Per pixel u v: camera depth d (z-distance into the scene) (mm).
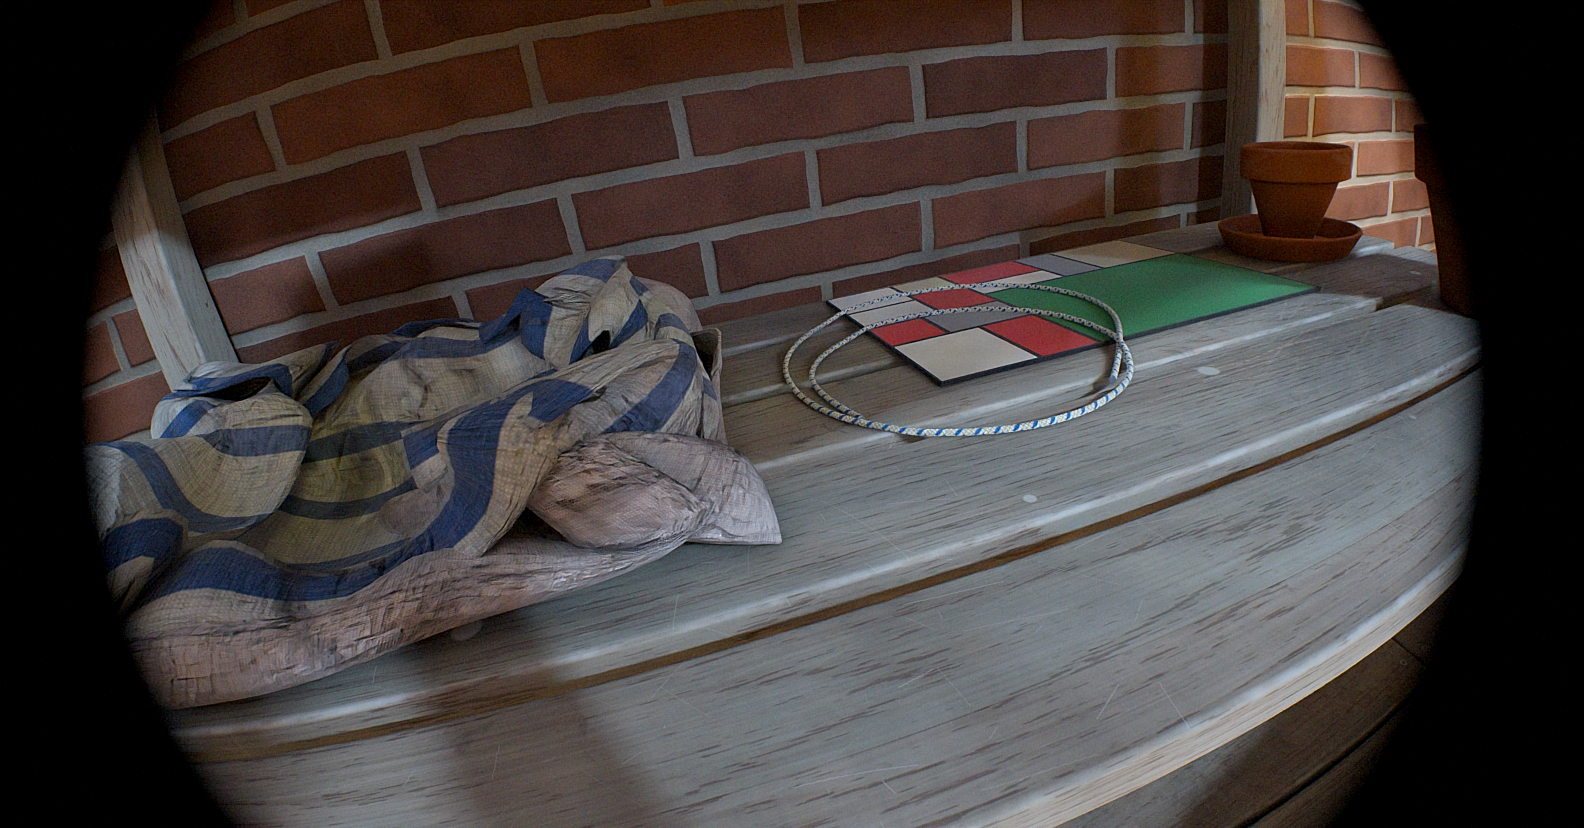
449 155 477
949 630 191
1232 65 583
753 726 169
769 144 536
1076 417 300
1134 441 271
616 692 187
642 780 157
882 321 461
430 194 484
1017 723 157
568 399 193
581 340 284
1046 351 372
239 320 478
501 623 224
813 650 192
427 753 172
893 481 273
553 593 202
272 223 459
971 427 308
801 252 580
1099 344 371
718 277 570
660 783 156
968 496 254
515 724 179
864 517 252
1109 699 157
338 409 347
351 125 449
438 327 369
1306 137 674
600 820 148
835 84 530
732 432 343
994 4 534
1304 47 627
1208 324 381
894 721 164
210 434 279
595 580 205
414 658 211
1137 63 588
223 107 415
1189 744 147
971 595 203
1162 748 143
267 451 276
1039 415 307
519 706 186
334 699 195
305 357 345
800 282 591
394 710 195
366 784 162
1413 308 354
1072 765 143
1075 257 563
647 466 201
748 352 464
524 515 252
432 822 150
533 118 483
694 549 249
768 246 571
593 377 199
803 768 155
